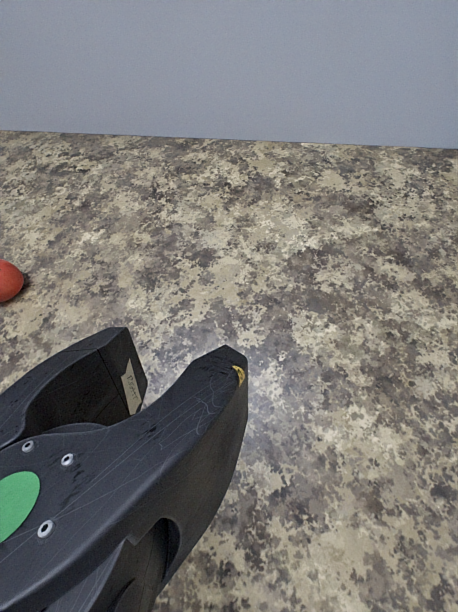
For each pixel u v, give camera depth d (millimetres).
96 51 343
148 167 403
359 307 273
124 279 307
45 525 58
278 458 215
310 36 296
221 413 90
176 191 374
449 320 261
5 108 438
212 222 342
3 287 278
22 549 56
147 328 276
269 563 185
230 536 194
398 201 340
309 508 199
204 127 413
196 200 363
